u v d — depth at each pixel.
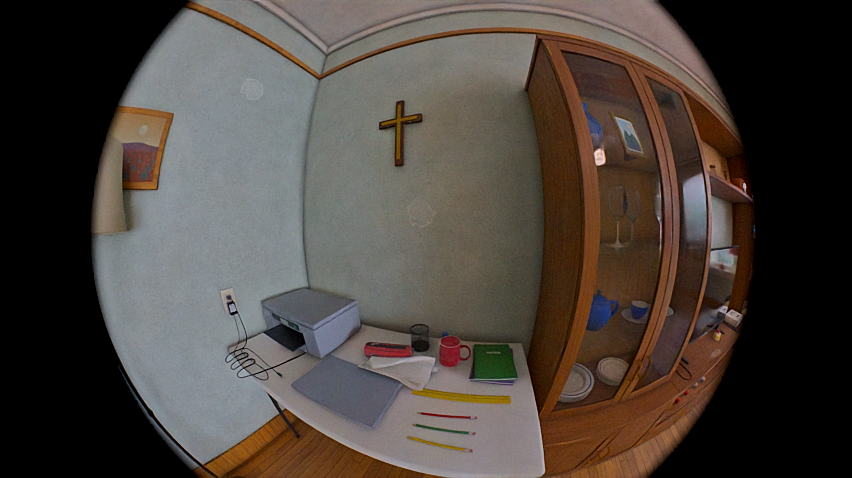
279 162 0.857
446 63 0.749
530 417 0.324
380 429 0.332
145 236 0.188
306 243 1.065
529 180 0.698
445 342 0.641
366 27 0.825
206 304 0.450
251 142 0.661
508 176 0.722
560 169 0.487
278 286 0.869
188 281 0.382
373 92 0.876
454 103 0.760
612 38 0.378
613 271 0.585
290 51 0.683
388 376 0.538
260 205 0.769
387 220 0.889
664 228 0.274
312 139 1.018
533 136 0.674
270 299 0.761
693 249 0.258
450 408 0.413
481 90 0.718
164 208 0.276
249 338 0.632
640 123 0.458
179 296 0.325
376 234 0.911
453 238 0.805
